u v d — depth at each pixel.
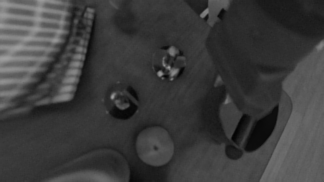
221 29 0.200
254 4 0.134
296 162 1.200
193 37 0.341
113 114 0.206
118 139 0.205
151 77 0.272
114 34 0.241
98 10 0.227
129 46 0.257
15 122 0.165
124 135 0.213
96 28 0.220
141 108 0.247
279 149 1.153
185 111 0.295
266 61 0.160
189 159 0.272
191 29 0.343
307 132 1.335
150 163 0.204
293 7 0.125
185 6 0.345
